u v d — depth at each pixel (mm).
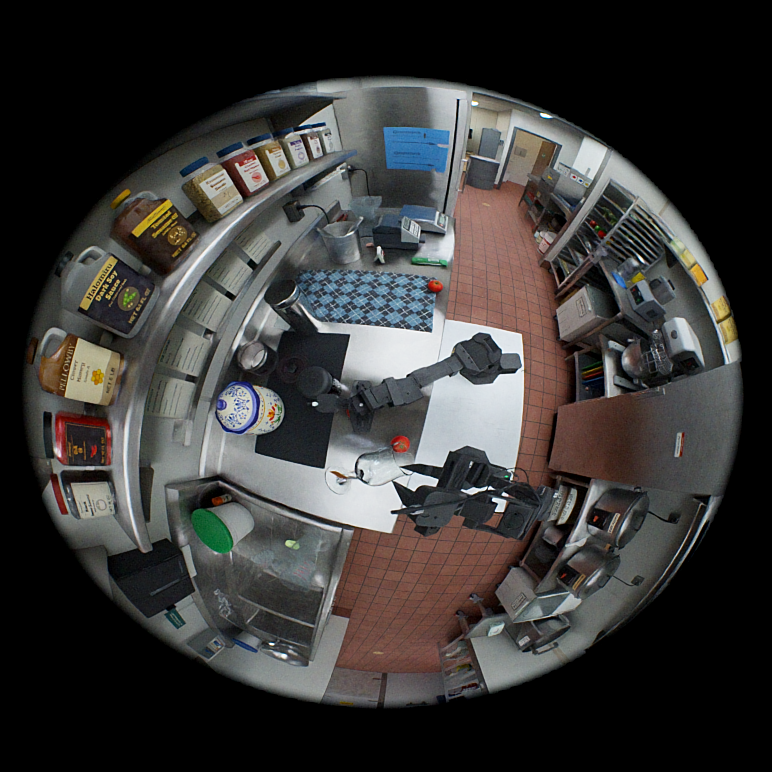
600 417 883
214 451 655
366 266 828
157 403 399
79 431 83
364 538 1378
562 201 1024
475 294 1750
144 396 196
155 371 385
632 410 626
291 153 230
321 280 822
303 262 865
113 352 155
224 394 504
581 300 1161
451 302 1741
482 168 1763
